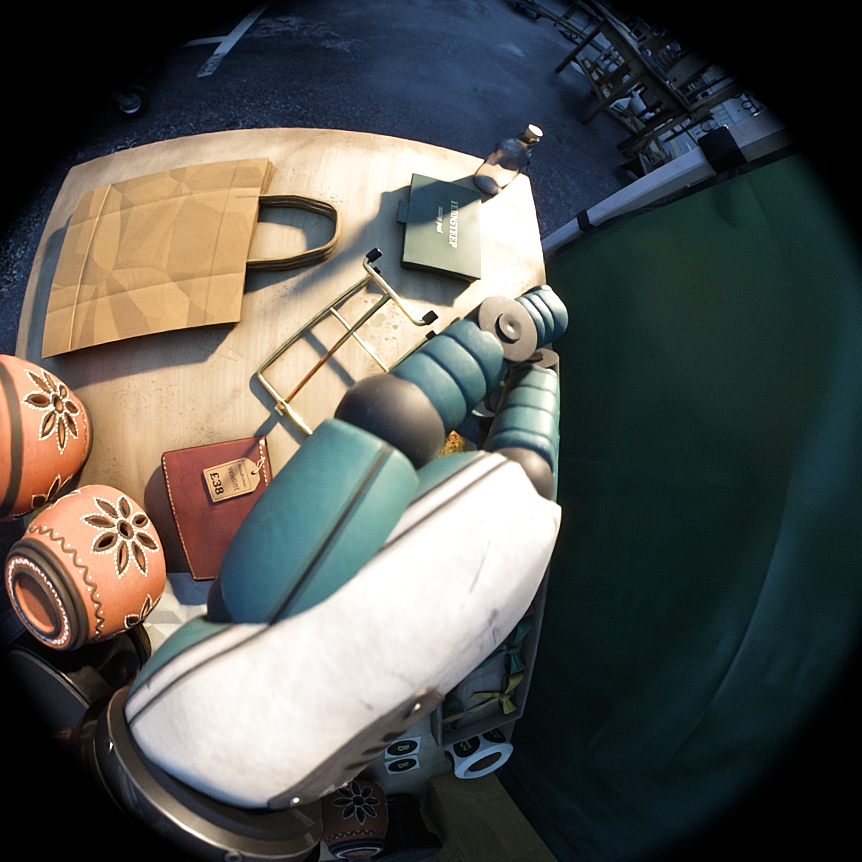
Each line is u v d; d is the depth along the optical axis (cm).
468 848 17.3
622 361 35.9
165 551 18.9
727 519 21.8
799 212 8.7
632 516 35.0
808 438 13.0
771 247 13.1
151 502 18.4
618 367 36.9
